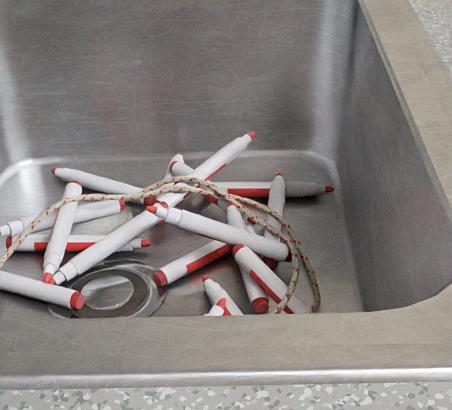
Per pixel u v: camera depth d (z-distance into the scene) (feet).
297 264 1.932
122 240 2.080
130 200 2.322
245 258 1.927
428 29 1.936
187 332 1.011
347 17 2.272
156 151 2.588
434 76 1.663
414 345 0.973
